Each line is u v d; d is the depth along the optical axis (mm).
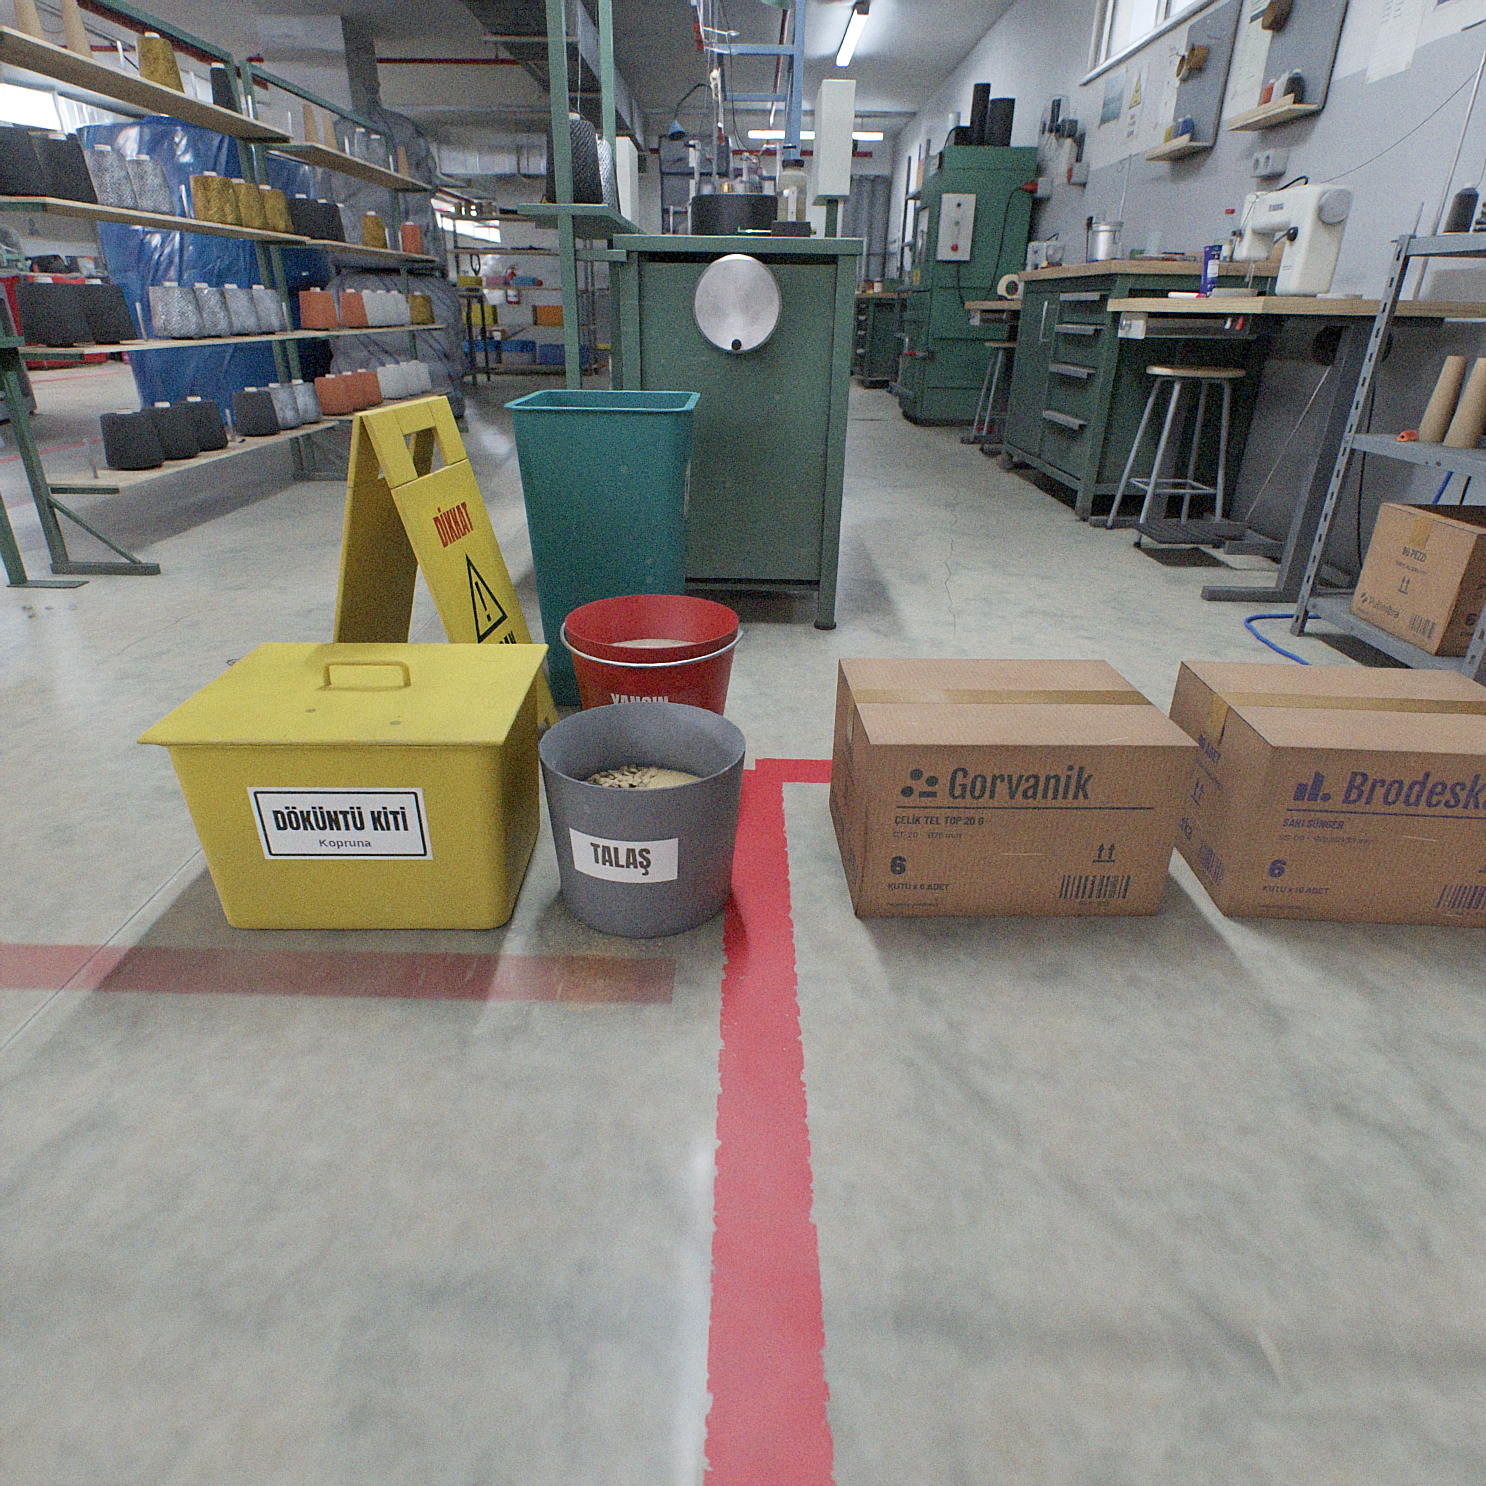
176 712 1085
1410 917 1202
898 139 11327
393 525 1452
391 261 5607
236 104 3470
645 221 12094
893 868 1180
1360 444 2063
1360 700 1247
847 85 2188
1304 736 1139
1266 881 1193
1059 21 5475
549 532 1658
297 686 1163
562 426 1571
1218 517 3099
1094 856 1175
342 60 7061
